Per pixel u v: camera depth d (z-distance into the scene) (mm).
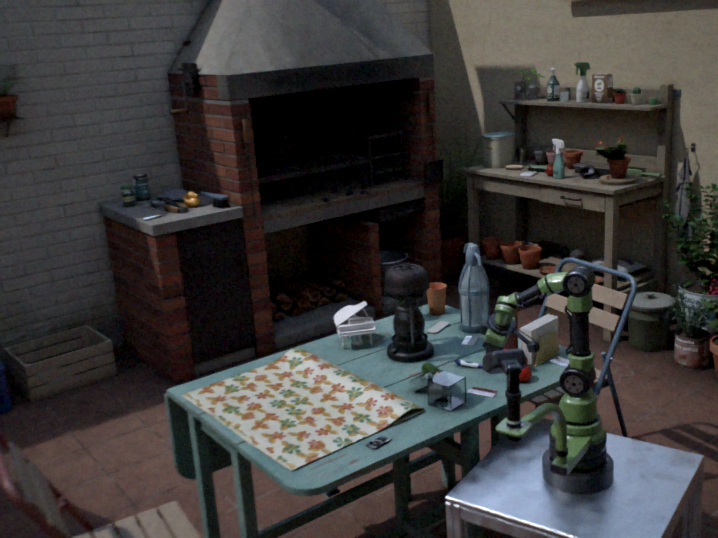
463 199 5924
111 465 3554
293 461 2032
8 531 3134
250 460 2092
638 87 4398
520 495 2055
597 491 2044
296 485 1938
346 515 3073
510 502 2029
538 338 2492
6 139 4310
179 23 4739
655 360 4213
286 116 5171
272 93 4335
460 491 2089
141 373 4492
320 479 1956
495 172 4895
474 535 2323
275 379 2512
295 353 2635
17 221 4419
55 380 4451
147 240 4190
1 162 4317
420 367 2535
